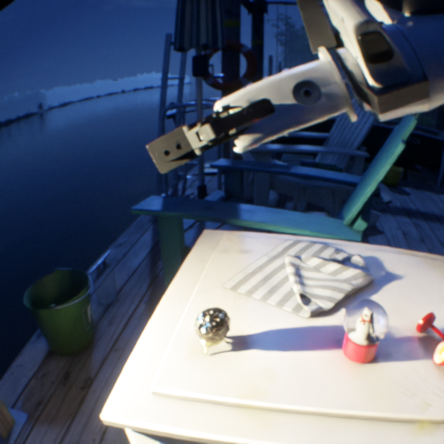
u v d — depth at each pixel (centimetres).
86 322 138.3
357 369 52.7
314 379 51.2
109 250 199.3
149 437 50.2
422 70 19.3
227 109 25.3
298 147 197.8
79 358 139.7
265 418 47.8
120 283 182.6
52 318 124.6
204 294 66.9
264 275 71.5
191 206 114.5
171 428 46.3
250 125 24.9
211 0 119.7
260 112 23.7
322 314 62.7
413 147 369.2
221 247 81.4
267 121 23.9
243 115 23.3
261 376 51.6
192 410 48.6
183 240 128.3
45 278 139.3
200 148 27.1
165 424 46.7
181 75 259.2
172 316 64.2
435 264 79.0
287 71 22.3
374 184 93.0
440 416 45.5
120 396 50.0
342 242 88.0
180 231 124.4
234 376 51.6
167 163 29.2
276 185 218.6
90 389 127.4
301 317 62.0
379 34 16.4
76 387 127.7
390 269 75.7
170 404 49.3
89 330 142.4
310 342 57.2
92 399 123.8
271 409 48.3
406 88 20.1
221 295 66.7
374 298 66.8
